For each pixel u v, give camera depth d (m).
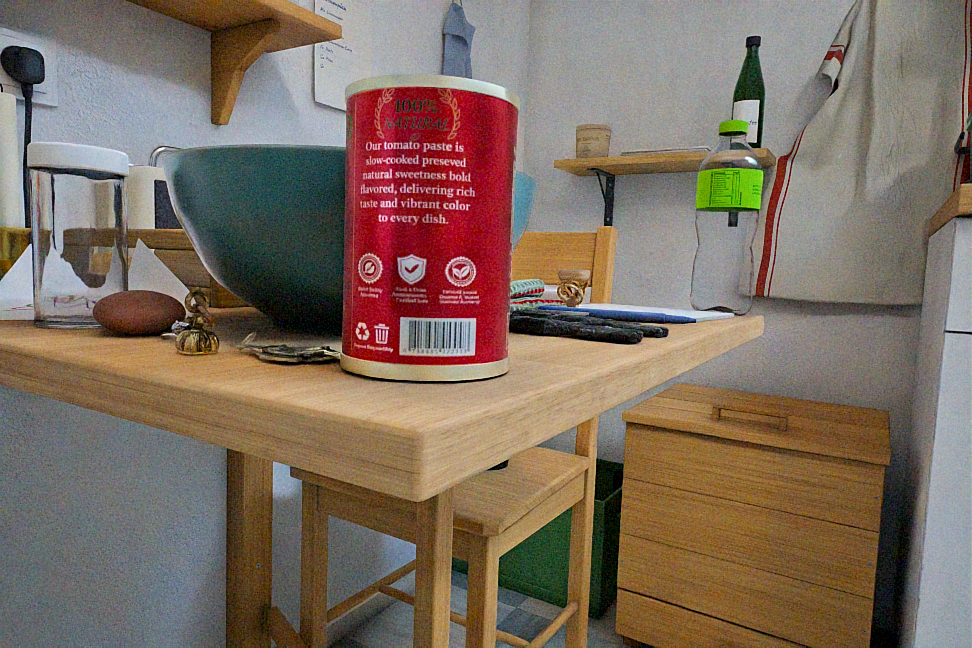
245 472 1.050
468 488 0.952
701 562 1.218
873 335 1.424
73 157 0.356
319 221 0.326
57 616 0.864
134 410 0.252
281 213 0.326
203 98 0.984
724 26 1.550
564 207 1.795
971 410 0.857
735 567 1.186
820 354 1.481
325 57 1.172
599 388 0.291
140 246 0.581
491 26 1.655
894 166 1.372
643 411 1.283
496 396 0.226
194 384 0.232
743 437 1.156
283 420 0.207
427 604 0.664
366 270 0.247
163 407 0.241
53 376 0.283
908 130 1.362
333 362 0.285
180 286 0.553
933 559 0.889
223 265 0.363
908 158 1.363
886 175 1.375
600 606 1.435
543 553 1.496
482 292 0.249
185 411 0.234
